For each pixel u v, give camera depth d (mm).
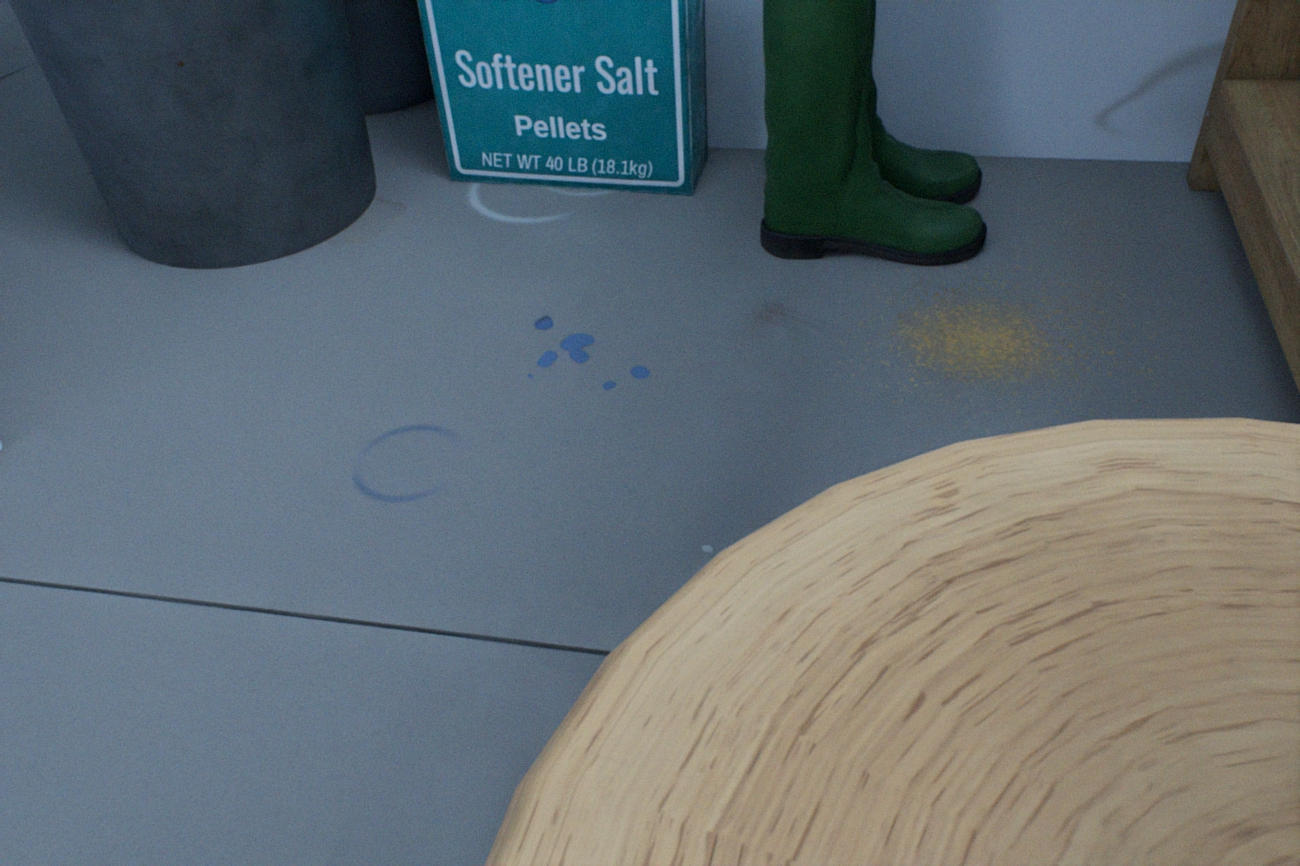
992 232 1514
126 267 1586
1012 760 207
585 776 208
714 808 202
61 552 1154
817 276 1460
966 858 193
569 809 203
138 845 894
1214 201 1538
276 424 1293
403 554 1120
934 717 215
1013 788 203
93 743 971
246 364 1388
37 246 1647
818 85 1332
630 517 1140
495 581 1085
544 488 1181
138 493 1216
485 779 918
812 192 1427
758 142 1739
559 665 1002
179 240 1539
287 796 919
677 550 1101
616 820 201
